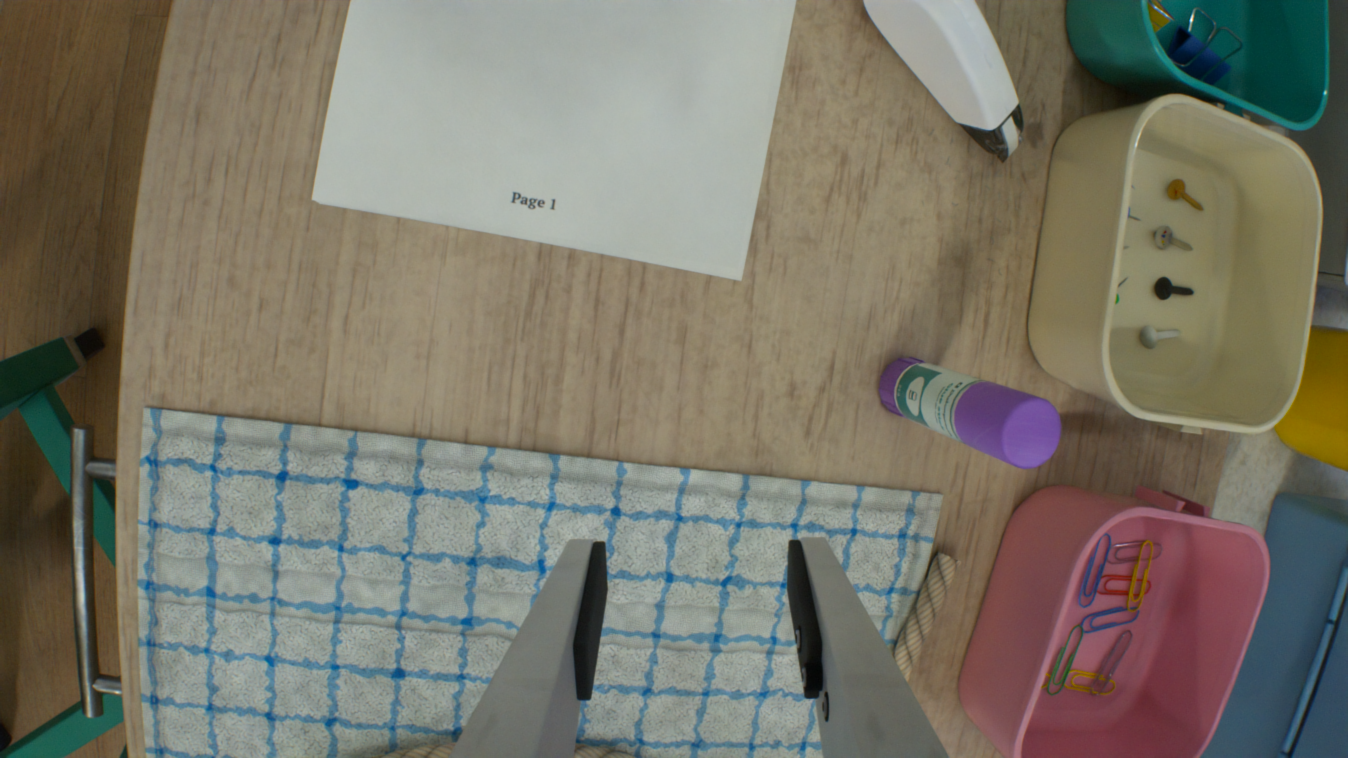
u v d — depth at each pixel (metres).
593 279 0.330
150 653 0.310
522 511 0.334
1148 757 0.377
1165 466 0.399
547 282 0.327
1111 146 0.321
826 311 0.351
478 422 0.328
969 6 0.301
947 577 0.367
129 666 0.311
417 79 0.305
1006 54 0.352
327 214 0.306
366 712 0.332
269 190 0.301
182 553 0.309
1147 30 0.304
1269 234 0.363
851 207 0.347
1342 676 0.373
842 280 0.350
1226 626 0.370
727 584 0.356
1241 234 0.379
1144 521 0.398
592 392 0.336
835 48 0.337
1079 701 0.405
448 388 0.324
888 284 0.355
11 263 0.933
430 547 0.329
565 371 0.333
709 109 0.328
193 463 0.305
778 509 0.356
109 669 1.026
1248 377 0.369
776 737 0.371
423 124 0.308
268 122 0.297
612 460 0.341
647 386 0.340
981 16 0.305
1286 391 0.348
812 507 0.359
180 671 0.314
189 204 0.295
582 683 0.137
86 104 0.929
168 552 0.307
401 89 0.304
